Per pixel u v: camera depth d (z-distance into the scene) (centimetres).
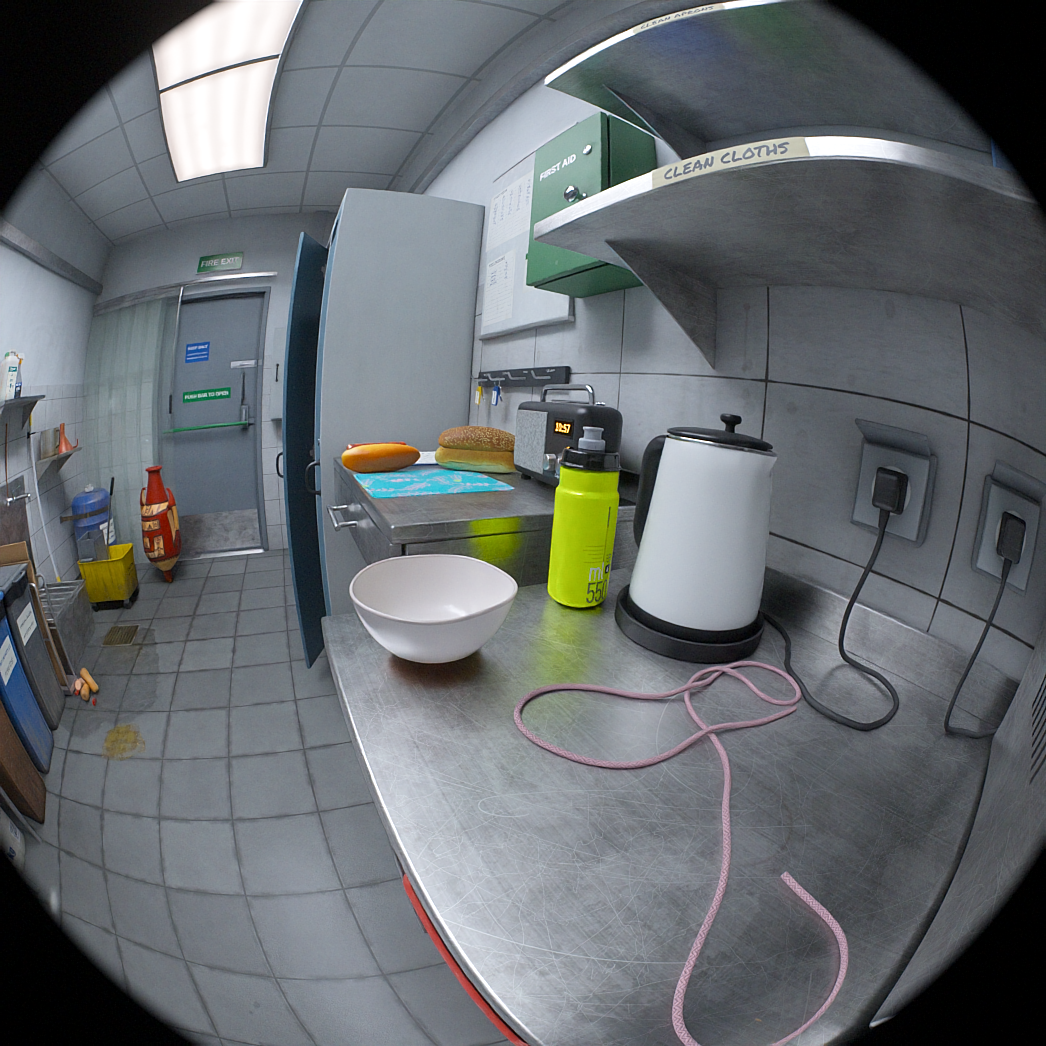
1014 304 9.6
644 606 44.4
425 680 35.8
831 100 16.2
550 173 61.6
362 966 52.0
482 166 111.6
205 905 49.5
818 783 22.5
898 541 35.5
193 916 42.5
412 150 172.1
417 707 32.2
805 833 18.3
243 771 106.7
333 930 61.1
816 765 24.4
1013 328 13.3
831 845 16.4
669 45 19.9
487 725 31.0
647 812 22.7
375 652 39.1
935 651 29.3
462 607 44.8
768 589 51.3
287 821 93.2
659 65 25.6
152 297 190.3
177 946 25.3
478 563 45.0
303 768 116.4
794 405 46.4
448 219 108.1
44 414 119.4
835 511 43.1
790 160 16.1
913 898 7.0
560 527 49.5
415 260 108.3
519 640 43.8
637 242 40.8
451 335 121.3
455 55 83.3
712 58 19.9
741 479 37.4
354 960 53.2
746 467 37.0
